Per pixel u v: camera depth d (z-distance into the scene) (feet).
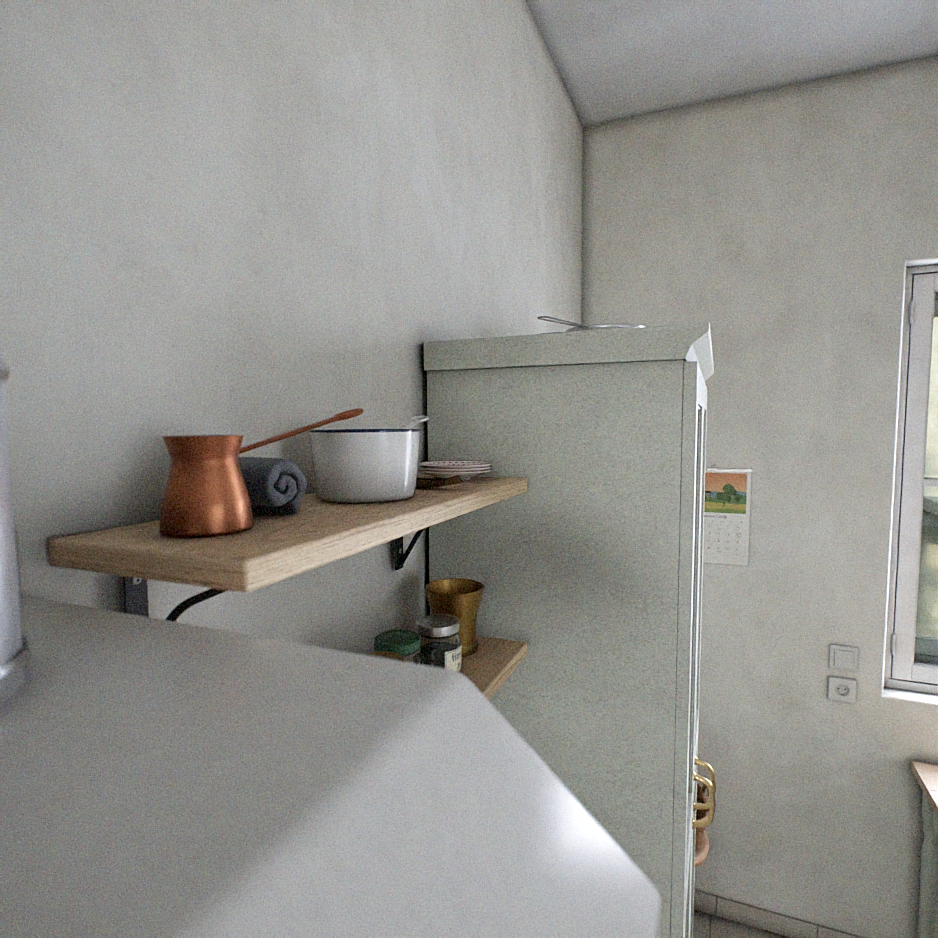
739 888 7.082
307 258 2.446
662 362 2.876
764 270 6.463
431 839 0.698
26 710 0.860
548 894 0.747
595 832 0.895
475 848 0.729
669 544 2.931
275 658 1.045
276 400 2.297
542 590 3.211
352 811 0.659
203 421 1.974
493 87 4.333
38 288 1.487
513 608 3.286
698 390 3.060
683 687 2.966
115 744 0.767
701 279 6.716
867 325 6.134
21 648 0.947
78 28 1.562
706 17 5.179
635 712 3.064
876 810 6.453
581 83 6.176
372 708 0.860
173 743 0.768
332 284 2.607
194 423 1.940
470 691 0.961
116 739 0.779
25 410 1.467
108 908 0.507
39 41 1.474
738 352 6.627
